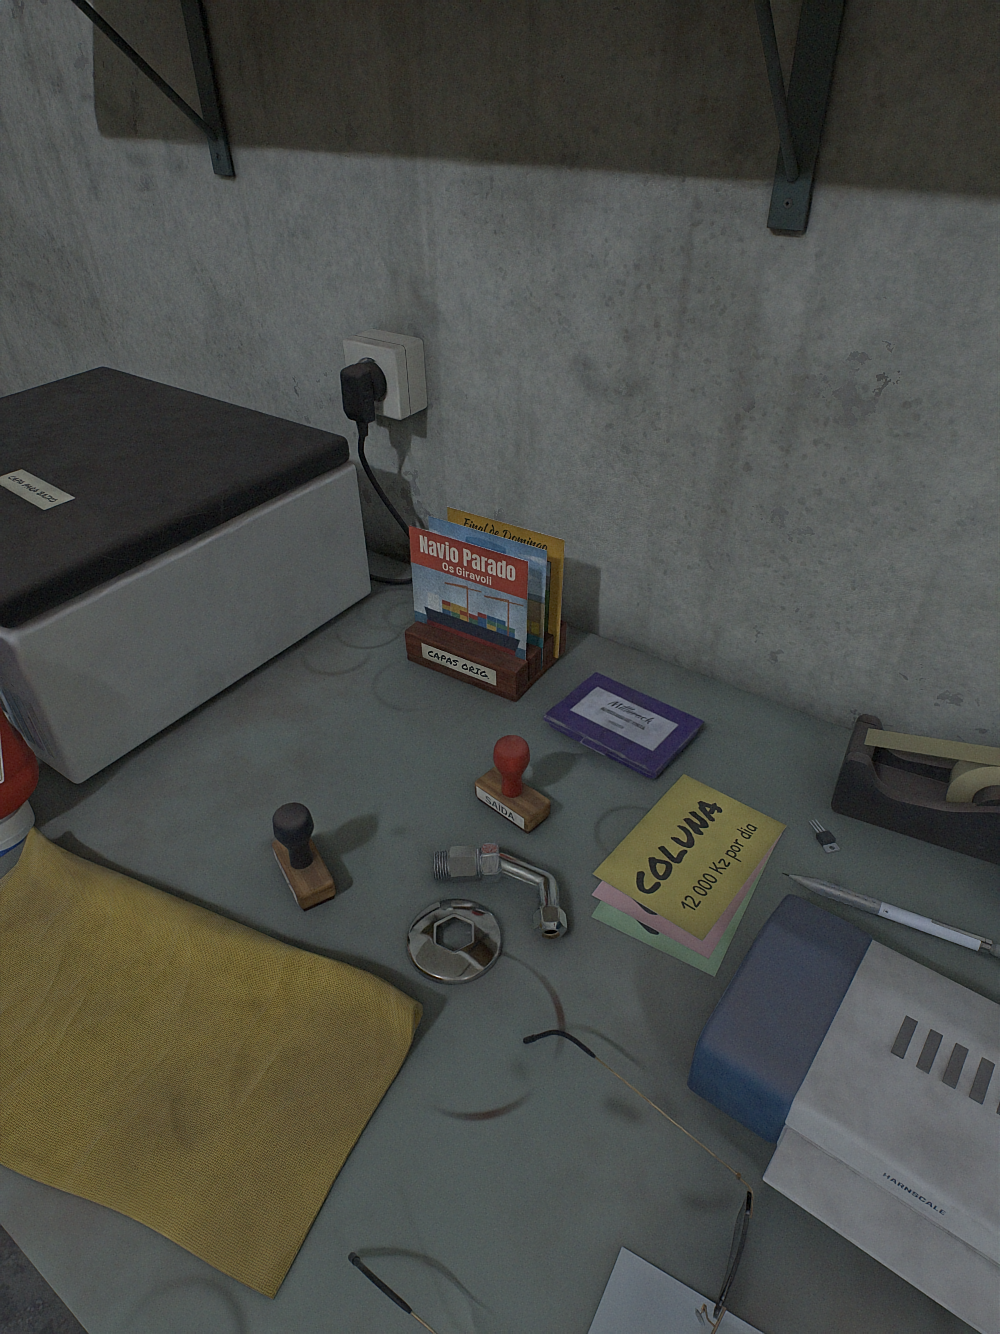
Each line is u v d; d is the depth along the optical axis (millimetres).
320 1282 395
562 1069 473
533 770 663
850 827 609
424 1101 461
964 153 470
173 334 981
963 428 541
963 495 562
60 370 1175
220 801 643
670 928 544
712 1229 409
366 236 744
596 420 701
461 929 548
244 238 834
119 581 618
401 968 526
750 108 521
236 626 724
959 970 517
